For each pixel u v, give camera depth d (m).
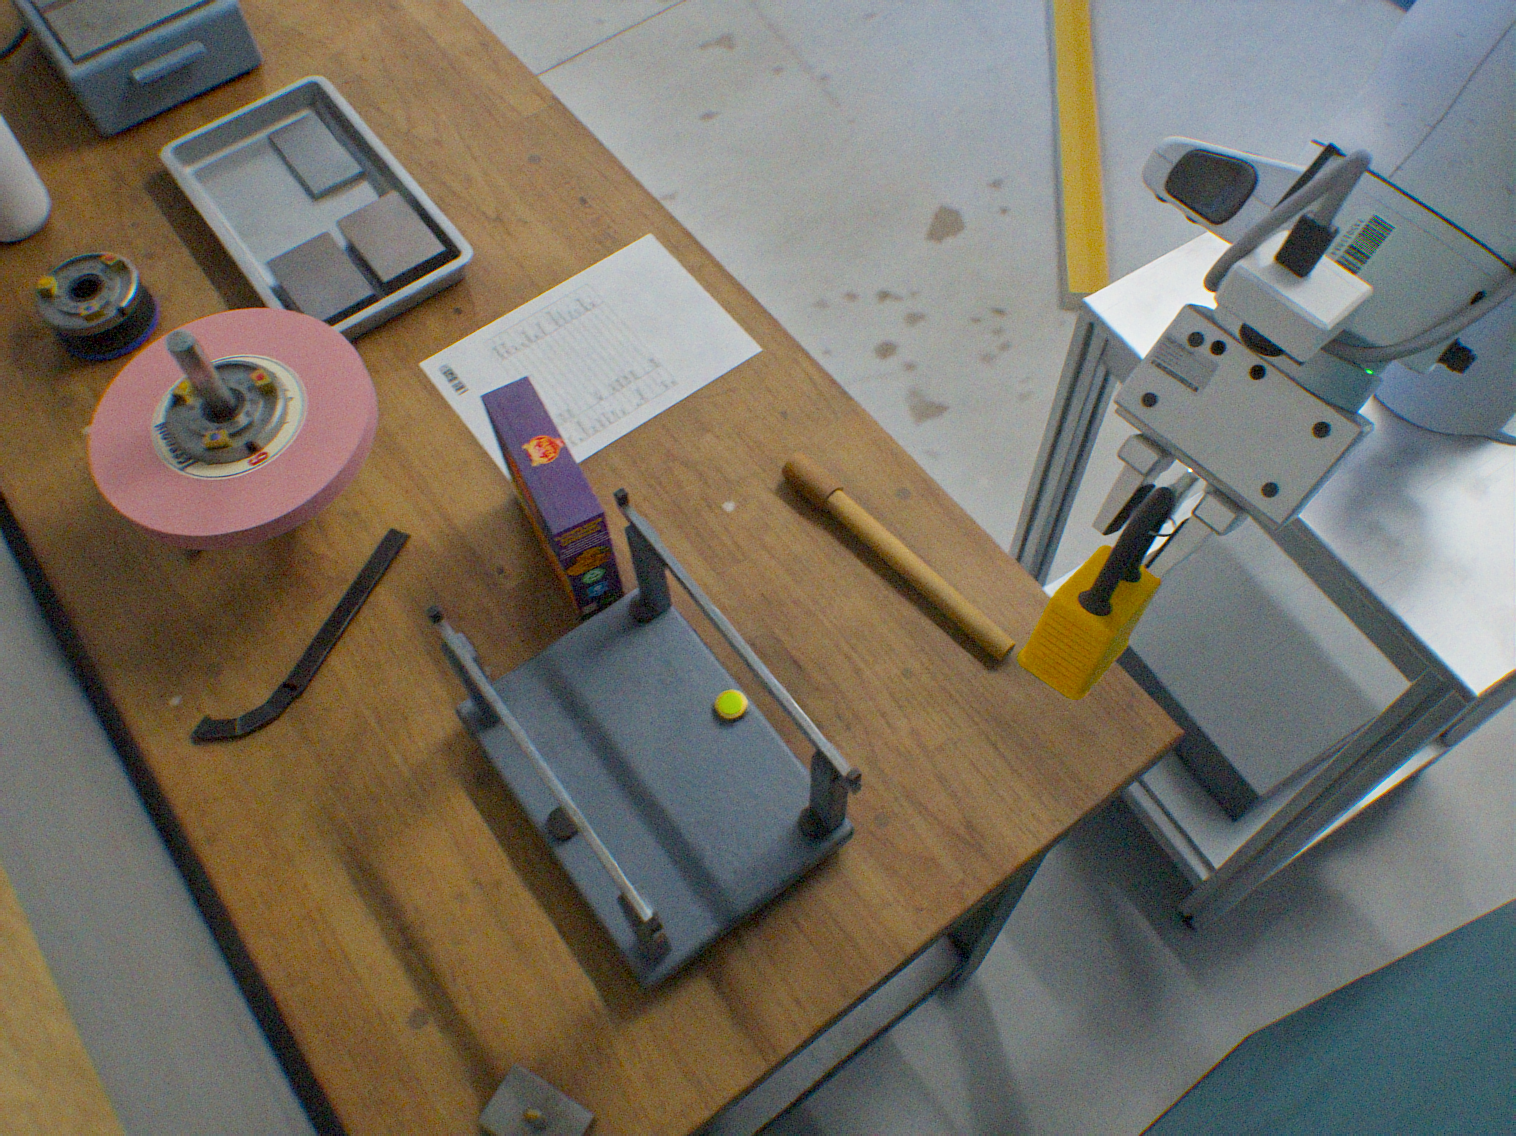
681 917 0.811
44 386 1.072
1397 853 1.698
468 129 1.209
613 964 0.827
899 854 0.857
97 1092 0.486
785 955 0.827
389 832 0.874
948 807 0.872
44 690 0.857
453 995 0.820
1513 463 1.061
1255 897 1.675
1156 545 1.768
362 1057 0.803
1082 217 2.210
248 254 1.132
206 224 1.158
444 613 0.956
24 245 1.151
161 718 0.920
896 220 2.278
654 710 0.881
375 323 1.085
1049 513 1.427
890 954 0.825
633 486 1.007
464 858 0.864
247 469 0.885
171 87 1.209
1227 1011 1.607
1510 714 1.790
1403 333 0.451
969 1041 1.598
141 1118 0.566
